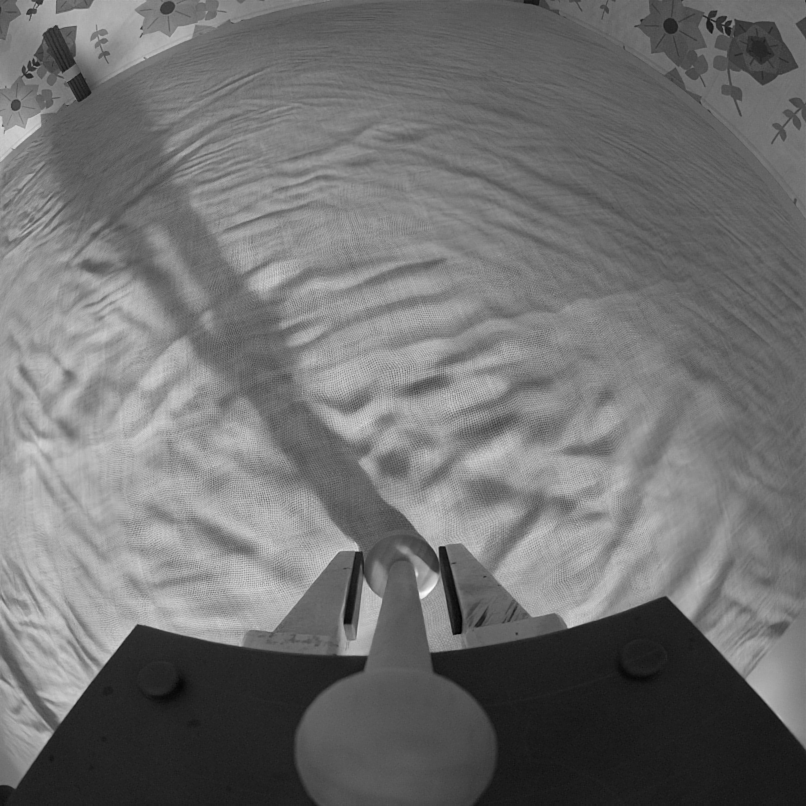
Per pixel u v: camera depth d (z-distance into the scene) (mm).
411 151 180
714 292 152
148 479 119
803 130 146
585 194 172
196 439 125
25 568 95
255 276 150
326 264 151
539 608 106
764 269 164
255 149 186
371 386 133
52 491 114
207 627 101
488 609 62
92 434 124
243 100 217
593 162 184
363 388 132
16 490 108
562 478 121
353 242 155
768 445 122
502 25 311
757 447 122
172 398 130
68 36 198
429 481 122
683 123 234
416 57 241
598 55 292
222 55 281
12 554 99
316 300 145
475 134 188
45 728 57
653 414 129
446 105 202
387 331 140
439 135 187
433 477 122
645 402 131
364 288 147
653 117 227
